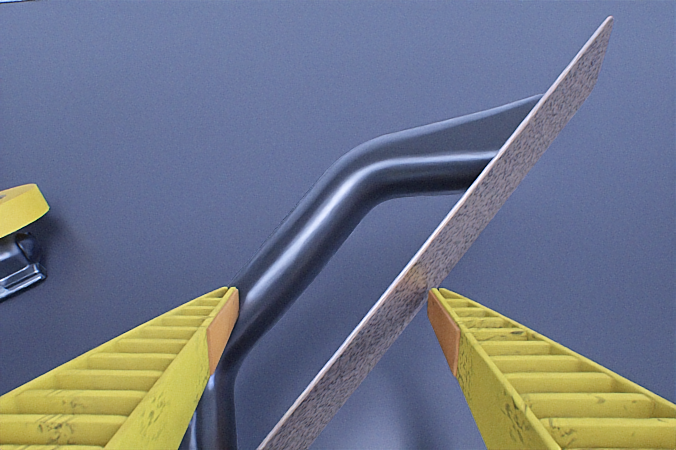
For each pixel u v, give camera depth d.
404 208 0.318
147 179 0.353
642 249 0.285
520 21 0.464
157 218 0.327
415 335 0.259
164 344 0.110
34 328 0.277
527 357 0.103
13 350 0.269
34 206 0.296
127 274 0.298
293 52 0.453
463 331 0.118
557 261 0.283
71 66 0.465
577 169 0.331
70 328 0.275
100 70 0.457
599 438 0.077
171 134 0.385
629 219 0.300
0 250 0.280
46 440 0.078
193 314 0.136
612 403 0.085
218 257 0.302
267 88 0.418
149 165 0.363
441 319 0.138
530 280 0.276
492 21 0.467
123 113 0.409
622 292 0.267
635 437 0.077
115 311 0.281
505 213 0.310
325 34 0.471
